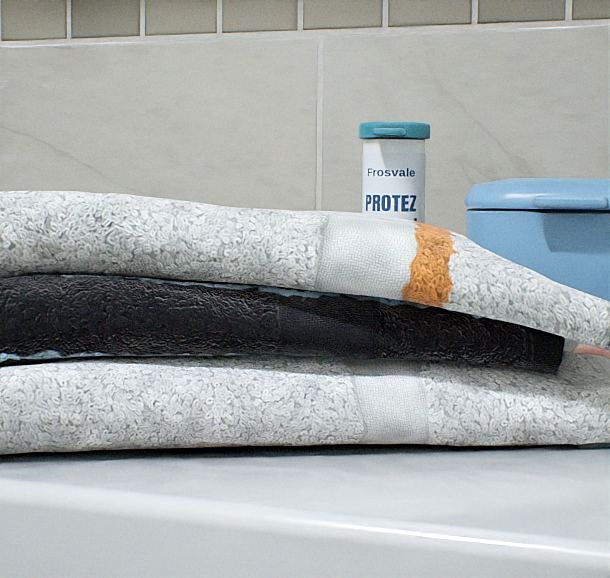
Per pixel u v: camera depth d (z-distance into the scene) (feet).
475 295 1.051
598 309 1.050
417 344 1.082
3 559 0.954
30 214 1.059
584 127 2.266
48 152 2.660
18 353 1.046
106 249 1.061
